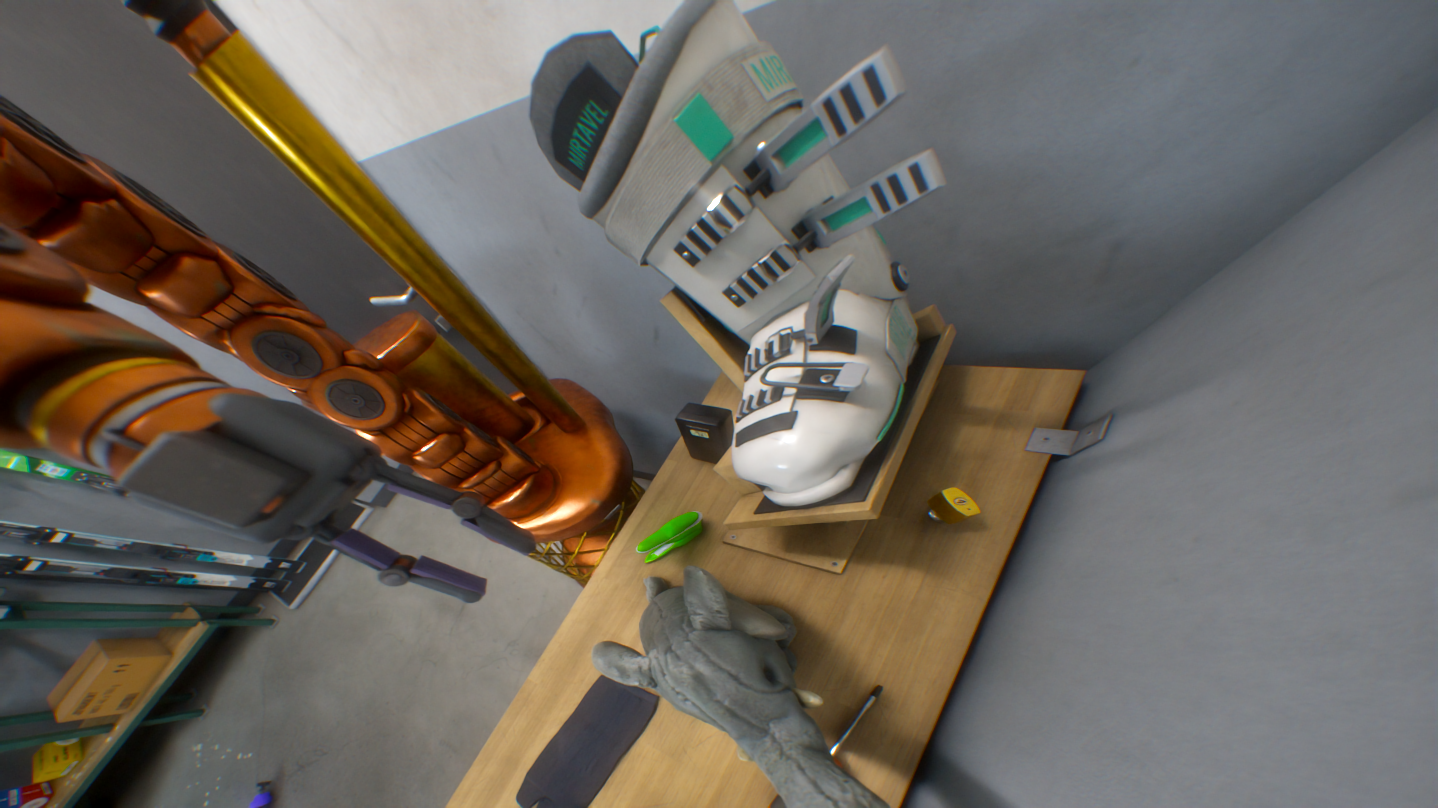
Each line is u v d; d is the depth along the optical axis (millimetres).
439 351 541
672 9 275
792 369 266
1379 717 126
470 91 374
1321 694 141
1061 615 283
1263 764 146
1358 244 214
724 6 184
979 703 319
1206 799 156
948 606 364
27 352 105
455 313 429
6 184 212
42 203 230
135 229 271
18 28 488
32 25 477
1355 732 129
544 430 731
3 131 210
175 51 444
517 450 571
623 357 745
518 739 464
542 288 627
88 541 1496
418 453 477
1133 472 287
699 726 400
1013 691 289
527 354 872
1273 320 240
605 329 676
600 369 823
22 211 227
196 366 156
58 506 1541
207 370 1367
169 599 1955
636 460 1383
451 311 426
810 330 241
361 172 311
